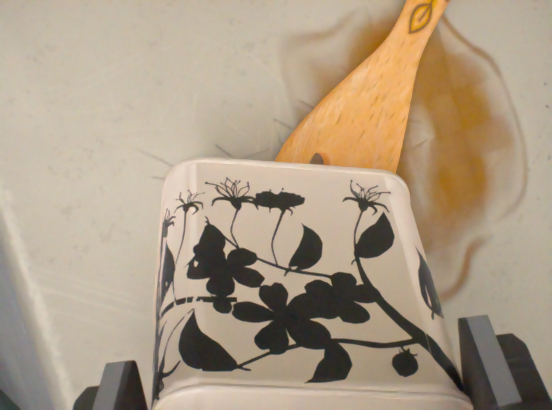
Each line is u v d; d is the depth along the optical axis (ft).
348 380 0.711
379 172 0.938
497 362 0.666
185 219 0.848
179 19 1.184
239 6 1.221
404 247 0.852
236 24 1.219
